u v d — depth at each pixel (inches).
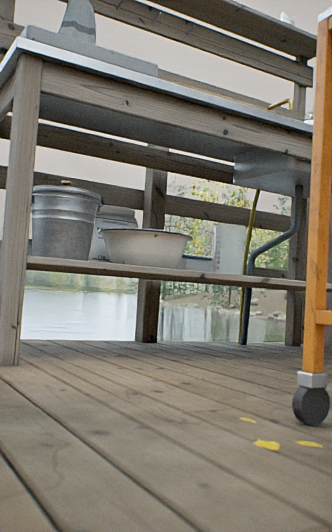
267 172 82.73
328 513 20.99
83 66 58.25
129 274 69.78
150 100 63.72
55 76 57.73
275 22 94.36
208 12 92.27
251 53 98.27
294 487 23.71
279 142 74.12
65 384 45.67
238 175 89.36
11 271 54.35
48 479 22.70
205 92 67.65
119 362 62.28
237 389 48.81
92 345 80.11
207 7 90.70
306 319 36.78
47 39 56.37
